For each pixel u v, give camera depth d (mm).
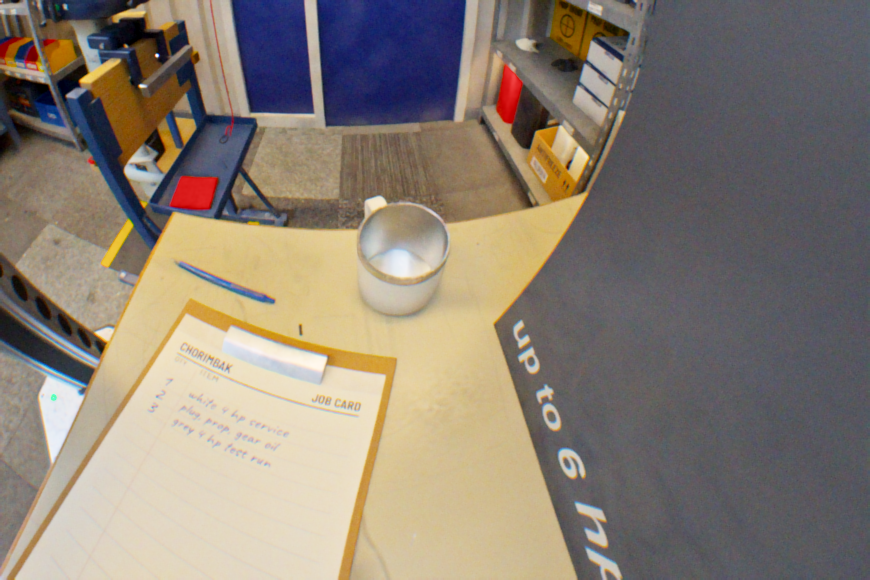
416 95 1819
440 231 242
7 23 1766
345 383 143
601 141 736
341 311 224
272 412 108
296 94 1840
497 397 106
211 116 1004
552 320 115
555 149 1177
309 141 1751
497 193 1256
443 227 237
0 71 1320
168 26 855
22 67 1348
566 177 966
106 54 627
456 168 1463
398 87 1805
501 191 1263
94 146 504
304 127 1876
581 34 1354
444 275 256
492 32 1652
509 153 1370
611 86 816
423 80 1790
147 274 235
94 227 964
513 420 78
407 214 271
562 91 1108
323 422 102
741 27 51
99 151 508
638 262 74
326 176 1475
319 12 1684
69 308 524
